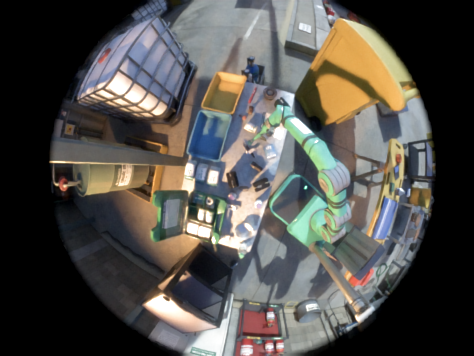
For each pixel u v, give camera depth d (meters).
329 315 1.400
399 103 0.372
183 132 1.735
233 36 1.673
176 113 1.618
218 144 0.951
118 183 1.131
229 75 0.873
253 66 1.146
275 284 1.672
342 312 1.370
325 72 0.886
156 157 1.031
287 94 0.917
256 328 1.240
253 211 0.943
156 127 1.766
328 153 0.443
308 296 1.632
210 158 0.877
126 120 1.709
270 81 1.649
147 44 0.722
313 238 0.825
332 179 0.407
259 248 1.683
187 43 1.730
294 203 1.390
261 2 1.614
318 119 1.424
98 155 0.480
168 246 1.776
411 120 1.407
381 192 0.967
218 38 1.691
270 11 1.611
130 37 0.590
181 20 1.746
